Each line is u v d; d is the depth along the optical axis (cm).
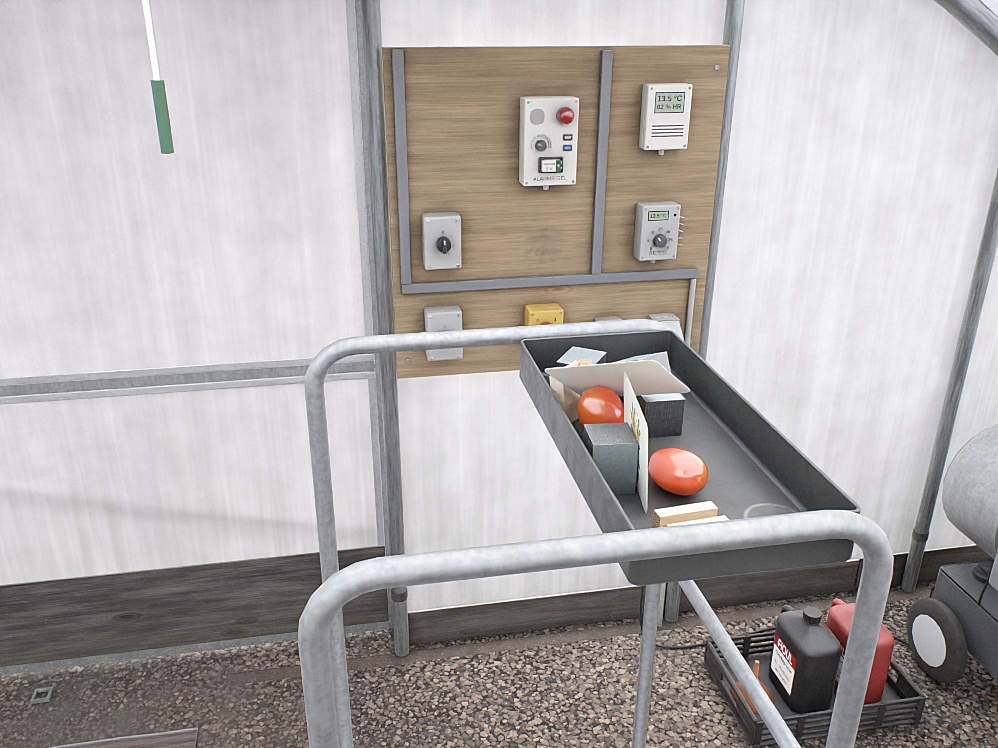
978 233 250.4
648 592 148.1
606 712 245.8
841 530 79.8
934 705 248.7
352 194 218.1
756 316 247.6
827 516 79.9
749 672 114.5
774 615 284.8
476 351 228.5
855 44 221.9
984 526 244.1
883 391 266.0
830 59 222.3
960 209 246.2
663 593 270.7
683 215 224.2
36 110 197.6
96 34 193.8
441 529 256.6
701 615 126.1
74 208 207.3
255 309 225.0
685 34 213.0
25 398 222.8
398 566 73.0
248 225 216.3
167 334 223.4
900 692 249.4
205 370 228.7
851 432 270.0
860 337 256.7
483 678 257.8
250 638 264.8
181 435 234.9
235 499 245.4
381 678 257.7
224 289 221.5
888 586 84.0
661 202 220.1
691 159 218.7
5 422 224.6
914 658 266.3
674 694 252.2
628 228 222.8
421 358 226.4
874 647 86.9
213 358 228.1
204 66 200.4
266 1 197.5
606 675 259.2
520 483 255.3
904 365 263.7
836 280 247.7
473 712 245.6
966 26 222.2
